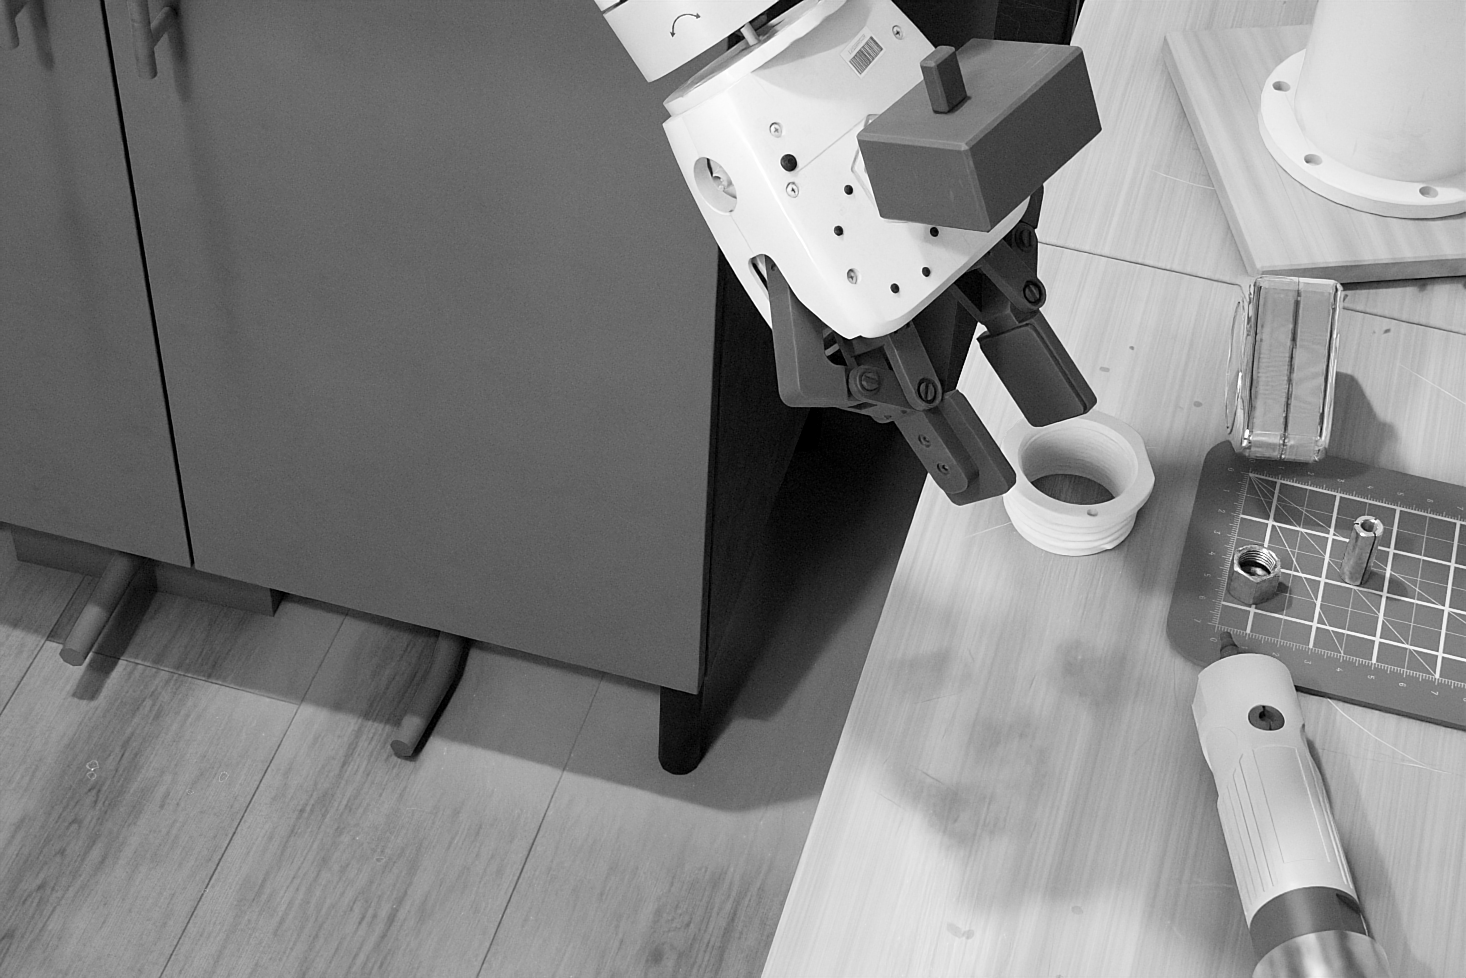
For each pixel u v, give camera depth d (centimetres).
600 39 158.9
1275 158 127.3
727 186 89.4
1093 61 134.6
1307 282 109.9
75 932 203.2
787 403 90.0
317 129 170.6
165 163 176.6
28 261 187.2
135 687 219.5
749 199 88.4
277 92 169.3
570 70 161.3
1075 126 86.6
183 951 202.4
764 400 197.8
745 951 204.4
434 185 171.1
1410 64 120.5
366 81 166.5
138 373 192.4
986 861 100.9
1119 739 105.1
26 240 185.8
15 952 201.8
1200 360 120.0
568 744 217.2
